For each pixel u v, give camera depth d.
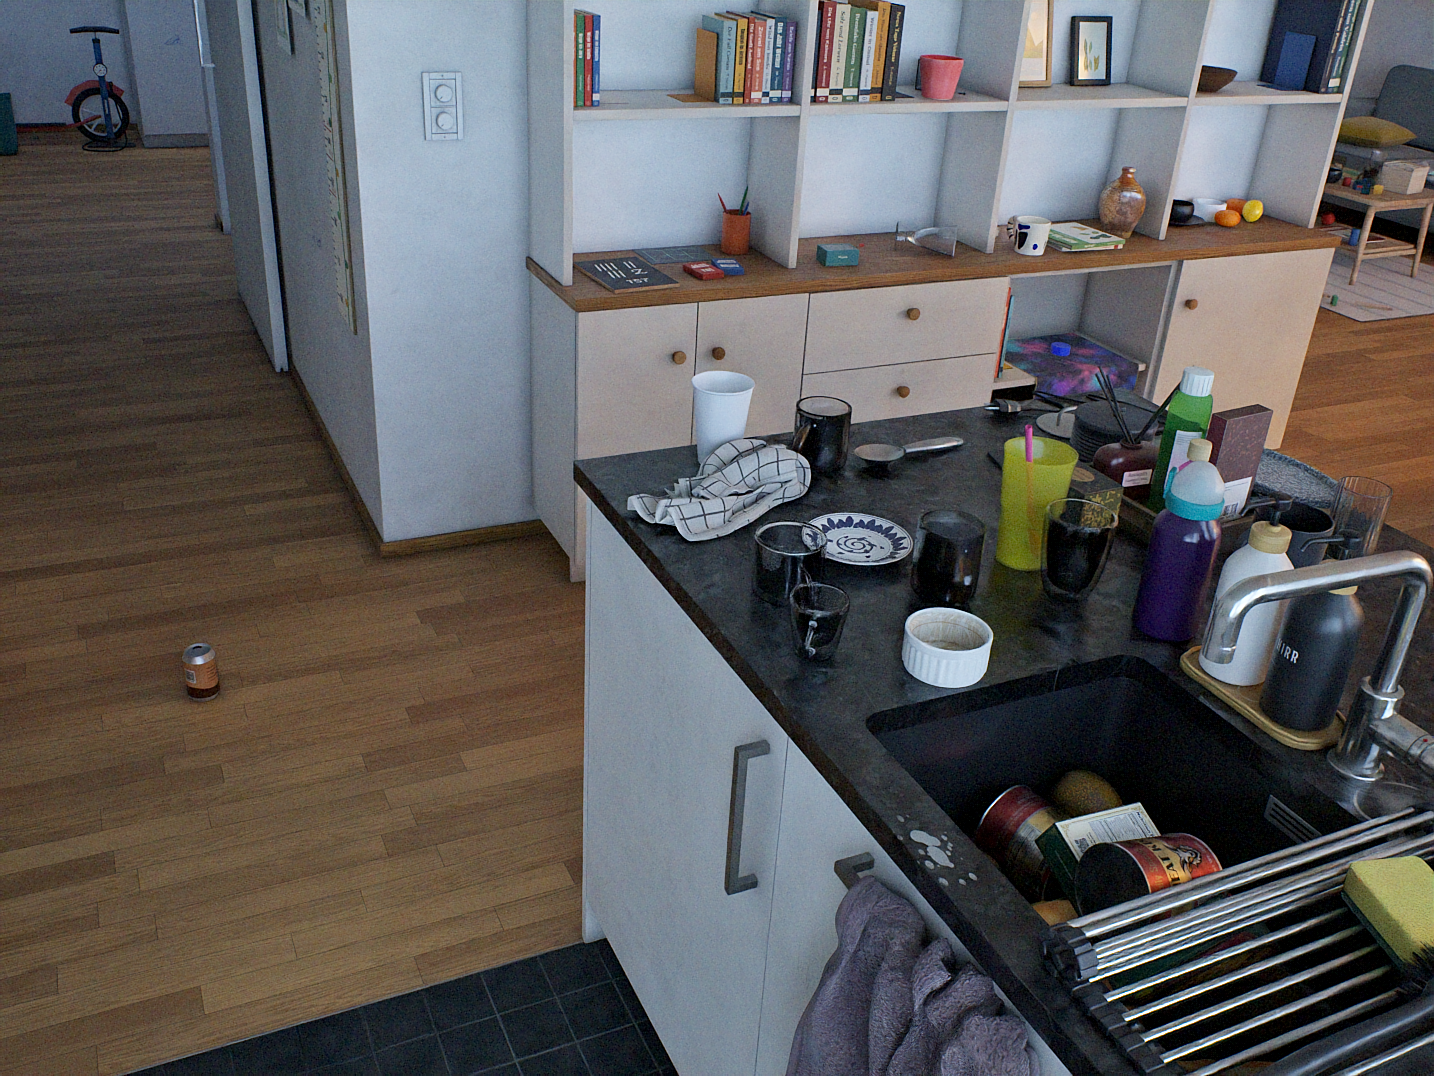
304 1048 2.033
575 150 3.173
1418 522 3.985
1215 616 1.130
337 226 3.283
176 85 7.431
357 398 3.453
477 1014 2.111
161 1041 2.029
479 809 2.558
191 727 2.738
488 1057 2.037
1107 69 3.668
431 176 3.054
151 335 4.808
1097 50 3.647
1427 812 1.182
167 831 2.452
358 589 3.276
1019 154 3.731
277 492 3.729
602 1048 2.065
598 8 3.046
